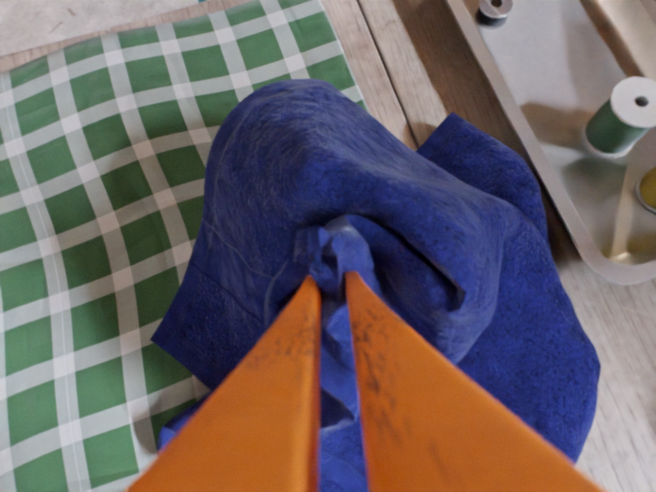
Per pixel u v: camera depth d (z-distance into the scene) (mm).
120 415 256
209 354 252
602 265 248
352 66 314
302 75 312
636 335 259
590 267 249
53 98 314
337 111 224
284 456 69
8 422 257
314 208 186
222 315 253
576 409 218
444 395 79
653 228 271
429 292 169
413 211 169
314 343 108
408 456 66
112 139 305
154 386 260
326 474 234
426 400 79
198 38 324
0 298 277
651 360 255
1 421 257
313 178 179
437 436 69
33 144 305
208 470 68
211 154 231
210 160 232
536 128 292
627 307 263
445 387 82
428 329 192
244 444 73
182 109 309
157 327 265
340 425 158
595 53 305
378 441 70
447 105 303
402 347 98
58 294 277
